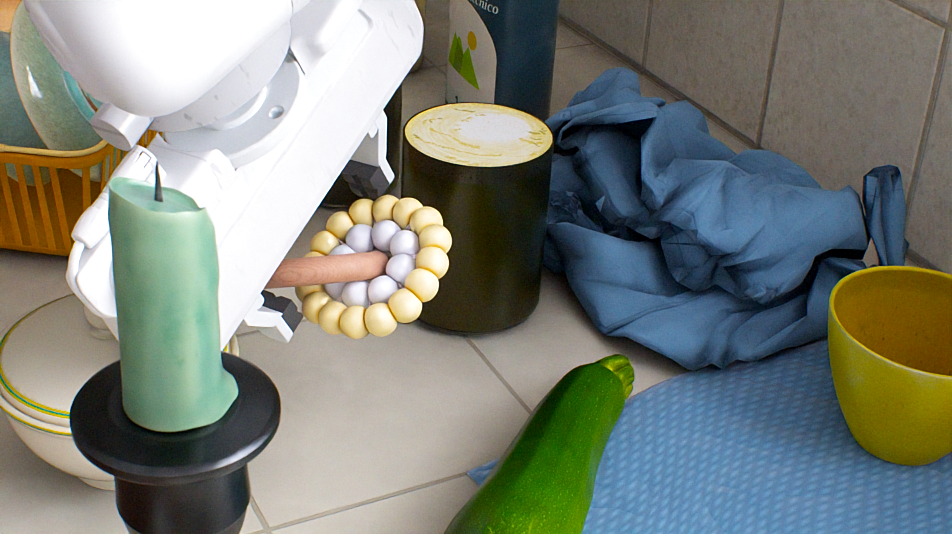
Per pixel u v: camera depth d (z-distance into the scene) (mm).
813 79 863
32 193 817
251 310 560
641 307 713
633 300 714
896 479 618
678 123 785
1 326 694
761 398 671
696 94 987
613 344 710
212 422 349
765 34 899
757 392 675
